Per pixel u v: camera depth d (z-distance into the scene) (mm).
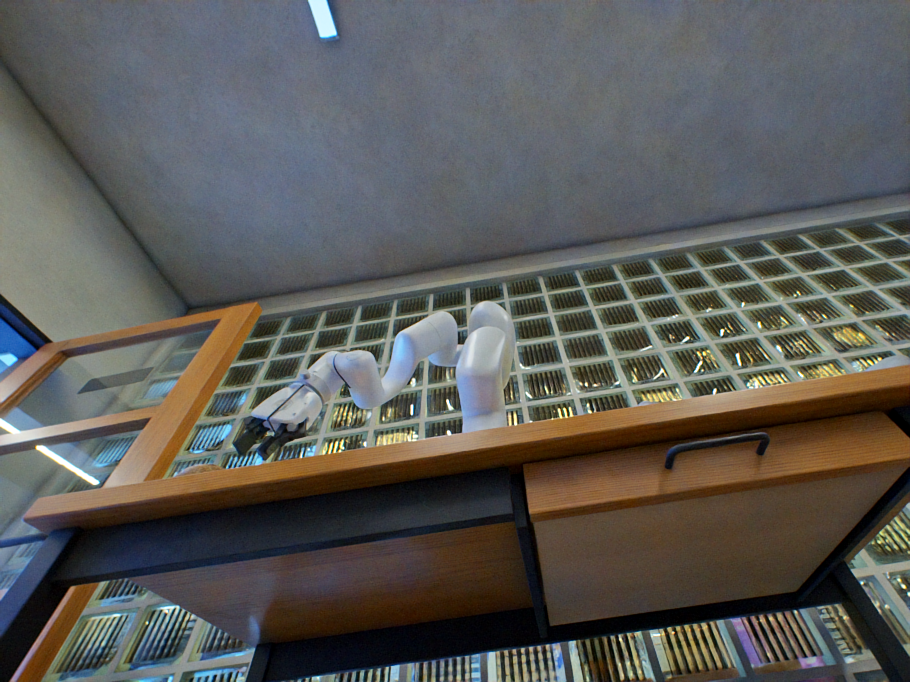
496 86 1880
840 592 915
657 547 642
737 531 629
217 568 725
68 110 1806
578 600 764
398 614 937
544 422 588
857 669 925
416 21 1709
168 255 2262
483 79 1858
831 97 2025
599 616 832
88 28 1639
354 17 1684
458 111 1932
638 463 564
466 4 1687
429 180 2121
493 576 845
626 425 566
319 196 2127
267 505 600
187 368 1369
